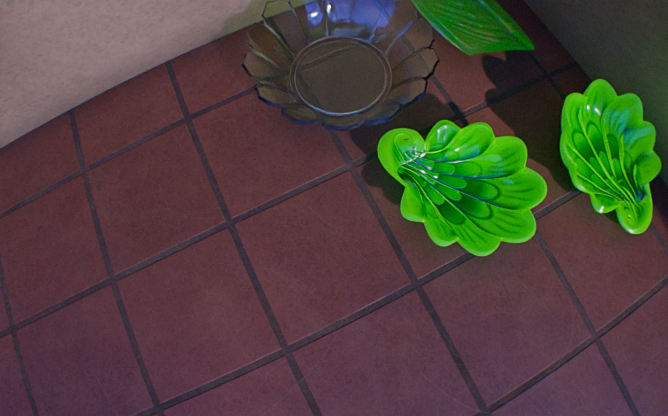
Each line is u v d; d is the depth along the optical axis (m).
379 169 0.466
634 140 0.449
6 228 0.447
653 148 0.454
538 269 0.424
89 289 0.422
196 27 0.499
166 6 0.446
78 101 0.500
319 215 0.449
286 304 0.417
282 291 0.422
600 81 0.427
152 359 0.398
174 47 0.510
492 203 0.441
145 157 0.476
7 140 0.483
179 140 0.482
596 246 0.431
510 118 0.487
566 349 0.394
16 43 0.376
